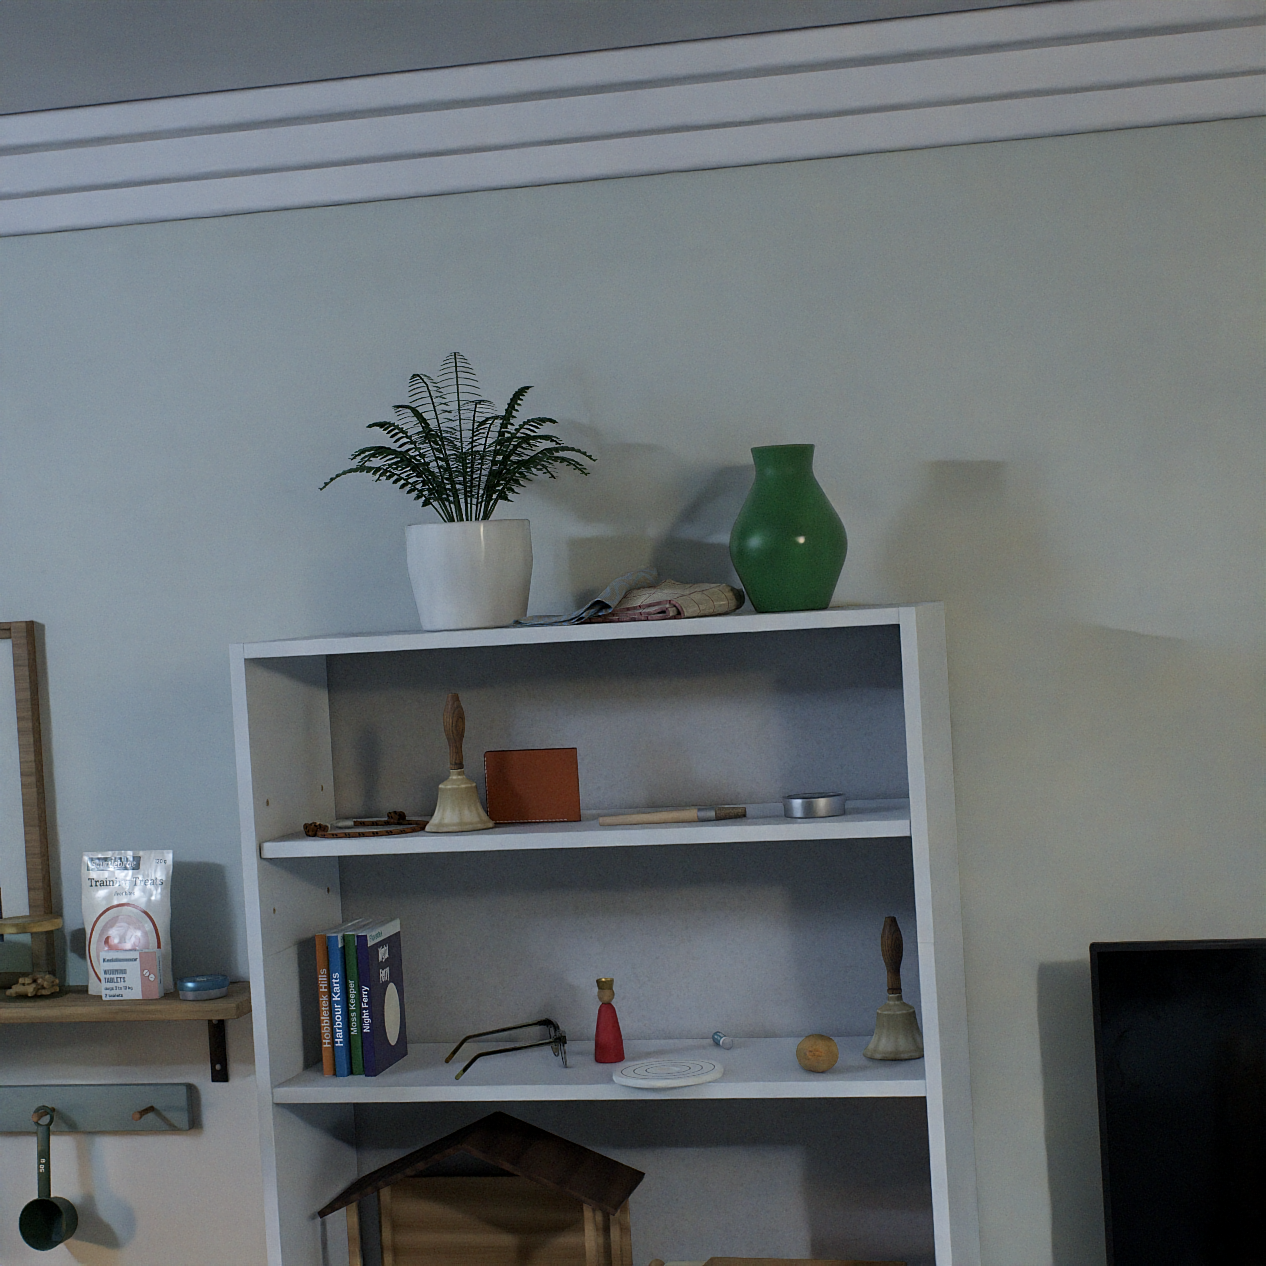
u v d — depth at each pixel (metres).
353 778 3.237
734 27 2.977
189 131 3.185
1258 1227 2.897
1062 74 2.973
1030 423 3.050
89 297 3.320
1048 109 3.010
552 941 3.185
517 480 3.013
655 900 3.153
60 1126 3.352
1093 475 3.035
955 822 3.065
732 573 3.139
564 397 3.179
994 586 3.067
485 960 3.205
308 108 3.133
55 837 3.358
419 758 3.216
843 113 3.045
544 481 3.189
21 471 3.350
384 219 3.224
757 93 3.055
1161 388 3.014
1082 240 3.028
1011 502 3.058
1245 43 2.924
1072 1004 3.063
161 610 3.313
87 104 3.206
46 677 3.353
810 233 3.102
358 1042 3.034
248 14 2.766
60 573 3.343
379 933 3.062
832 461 3.106
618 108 3.094
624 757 3.155
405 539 3.233
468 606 2.973
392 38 2.928
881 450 3.092
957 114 3.035
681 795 3.140
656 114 3.084
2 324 3.349
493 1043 3.197
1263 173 2.978
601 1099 2.900
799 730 3.104
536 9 2.823
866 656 3.082
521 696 3.182
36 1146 3.381
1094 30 2.919
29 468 3.348
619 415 3.164
